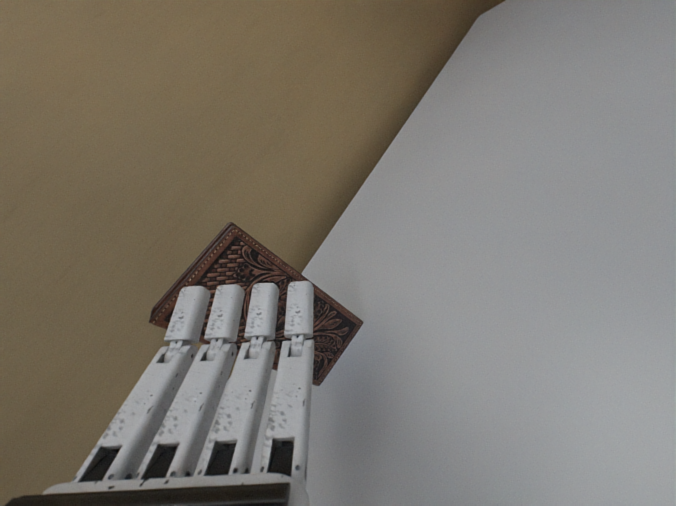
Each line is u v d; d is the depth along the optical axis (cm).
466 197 30.3
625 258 17.6
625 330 15.5
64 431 30.4
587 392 14.9
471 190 30.5
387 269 31.4
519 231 23.6
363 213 42.9
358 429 21.9
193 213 35.7
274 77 40.0
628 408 13.7
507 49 45.9
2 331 26.2
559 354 16.7
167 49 31.2
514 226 24.2
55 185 27.0
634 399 13.7
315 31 43.3
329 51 45.6
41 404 28.8
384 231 36.3
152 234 33.0
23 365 27.5
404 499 17.2
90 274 29.8
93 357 31.1
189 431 8.4
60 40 25.7
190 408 9.0
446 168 36.1
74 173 27.8
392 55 55.7
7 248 25.6
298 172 45.3
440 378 20.3
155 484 6.5
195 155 34.8
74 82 26.8
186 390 9.5
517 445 15.4
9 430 27.5
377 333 26.6
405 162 44.4
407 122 54.0
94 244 29.6
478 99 41.9
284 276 21.2
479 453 16.3
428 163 39.7
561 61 34.5
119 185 30.3
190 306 12.2
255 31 37.3
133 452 8.1
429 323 23.7
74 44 26.4
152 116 31.2
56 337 28.8
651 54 26.2
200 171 35.4
